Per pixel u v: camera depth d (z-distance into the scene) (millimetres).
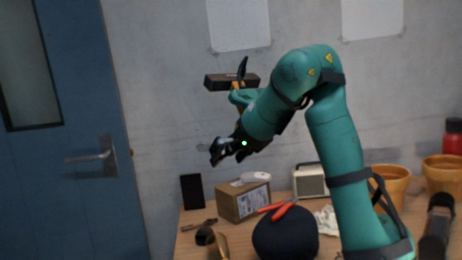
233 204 1415
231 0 1474
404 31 1532
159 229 1699
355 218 664
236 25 1498
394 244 648
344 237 682
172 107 1567
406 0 1503
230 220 1458
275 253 1132
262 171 1652
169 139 1600
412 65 1566
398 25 1522
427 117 1622
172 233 1706
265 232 1189
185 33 1498
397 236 672
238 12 1486
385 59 1555
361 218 659
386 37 1534
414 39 1541
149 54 1512
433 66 1570
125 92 1545
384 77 1573
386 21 1518
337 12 1503
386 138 1637
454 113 1622
